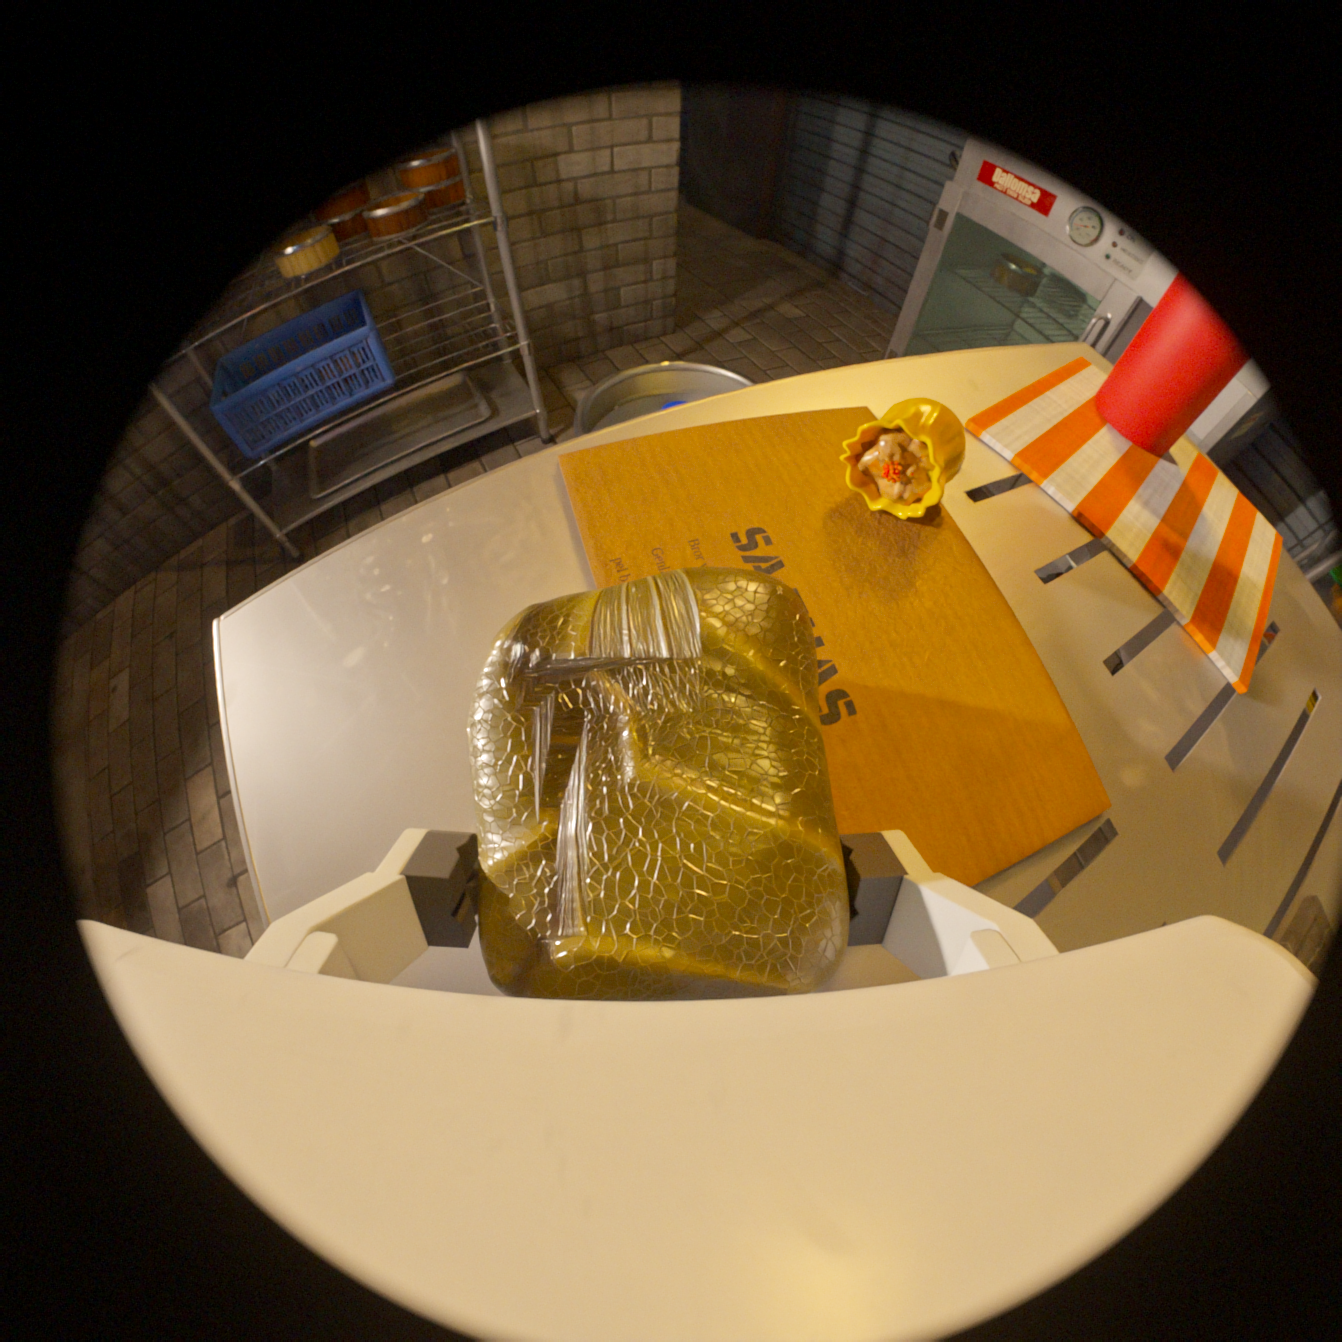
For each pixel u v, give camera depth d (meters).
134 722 0.954
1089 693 0.150
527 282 1.128
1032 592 0.163
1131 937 0.059
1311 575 0.601
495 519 0.159
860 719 0.137
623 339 1.469
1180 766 0.144
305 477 1.096
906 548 0.158
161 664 1.017
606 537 0.153
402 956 0.080
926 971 0.085
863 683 0.140
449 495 0.163
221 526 1.183
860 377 0.199
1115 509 0.179
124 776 0.905
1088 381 0.219
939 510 0.166
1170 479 0.195
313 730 0.131
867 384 0.198
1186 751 0.243
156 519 1.012
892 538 0.159
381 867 0.080
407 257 0.891
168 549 1.109
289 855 0.119
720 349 1.509
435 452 1.130
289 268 0.599
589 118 0.763
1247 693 0.158
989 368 0.216
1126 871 0.130
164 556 1.115
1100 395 0.203
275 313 0.814
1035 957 0.065
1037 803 0.131
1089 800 0.133
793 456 0.170
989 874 0.124
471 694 0.138
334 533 1.175
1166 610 0.223
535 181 0.869
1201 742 0.148
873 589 0.152
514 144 0.756
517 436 1.311
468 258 0.981
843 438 0.176
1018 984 0.053
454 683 0.139
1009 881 0.128
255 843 0.119
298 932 0.061
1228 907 0.127
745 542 0.155
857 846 0.096
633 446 0.167
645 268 1.251
